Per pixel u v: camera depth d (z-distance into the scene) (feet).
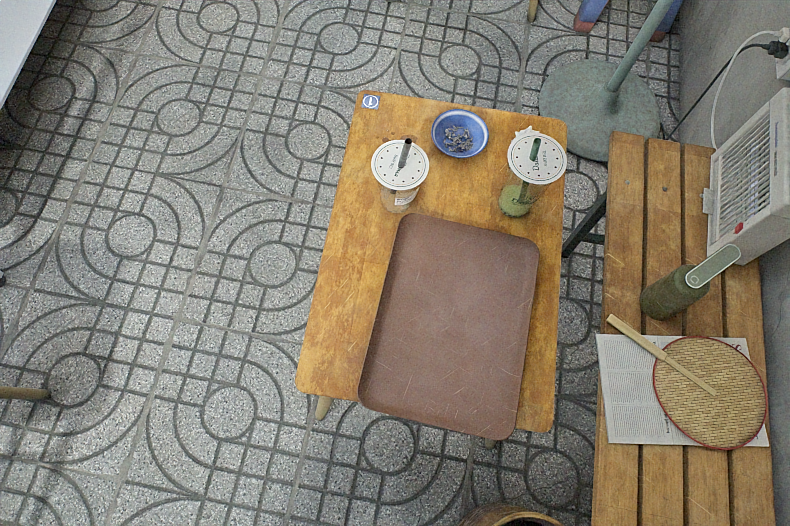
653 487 3.277
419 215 3.427
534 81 5.958
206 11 6.152
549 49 6.123
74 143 5.490
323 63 5.949
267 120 5.664
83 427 4.534
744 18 4.904
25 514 4.290
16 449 4.456
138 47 5.942
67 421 4.546
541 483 4.498
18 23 5.043
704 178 4.056
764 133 3.653
